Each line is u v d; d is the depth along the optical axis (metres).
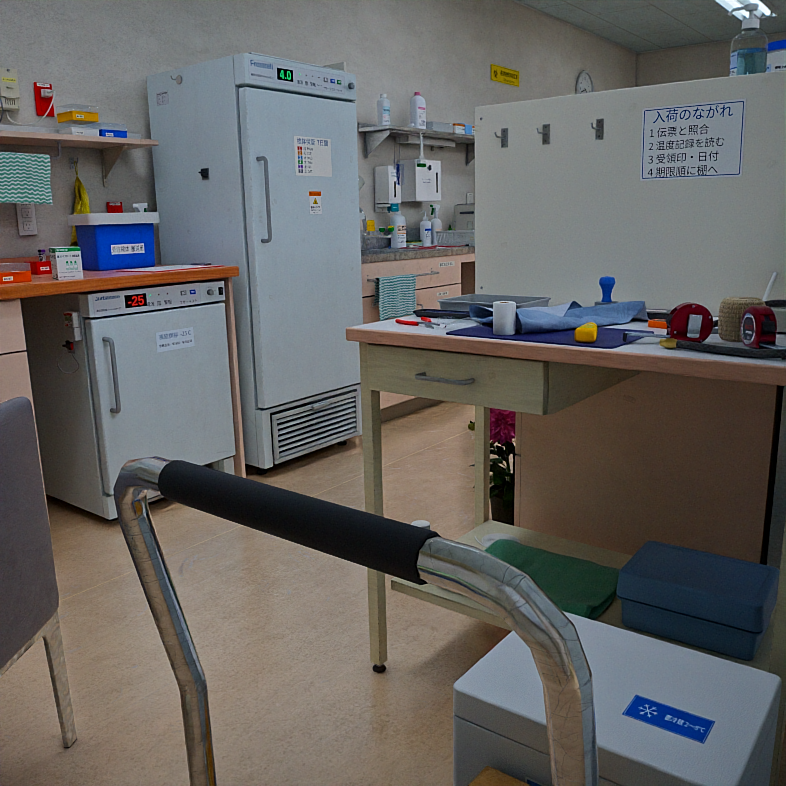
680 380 1.699
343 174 3.178
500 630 1.905
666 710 0.938
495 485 2.554
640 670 1.025
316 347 3.174
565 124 1.707
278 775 1.416
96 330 2.449
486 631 1.902
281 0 3.672
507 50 5.333
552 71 5.880
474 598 0.372
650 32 6.340
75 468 2.677
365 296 3.677
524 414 1.968
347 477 3.079
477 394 1.408
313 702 1.635
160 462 0.534
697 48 6.791
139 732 1.546
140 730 1.552
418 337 1.453
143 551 0.597
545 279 1.812
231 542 2.477
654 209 1.621
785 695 1.168
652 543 1.583
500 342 1.343
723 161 1.515
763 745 0.933
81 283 2.357
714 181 1.534
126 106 3.099
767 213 1.484
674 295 1.629
